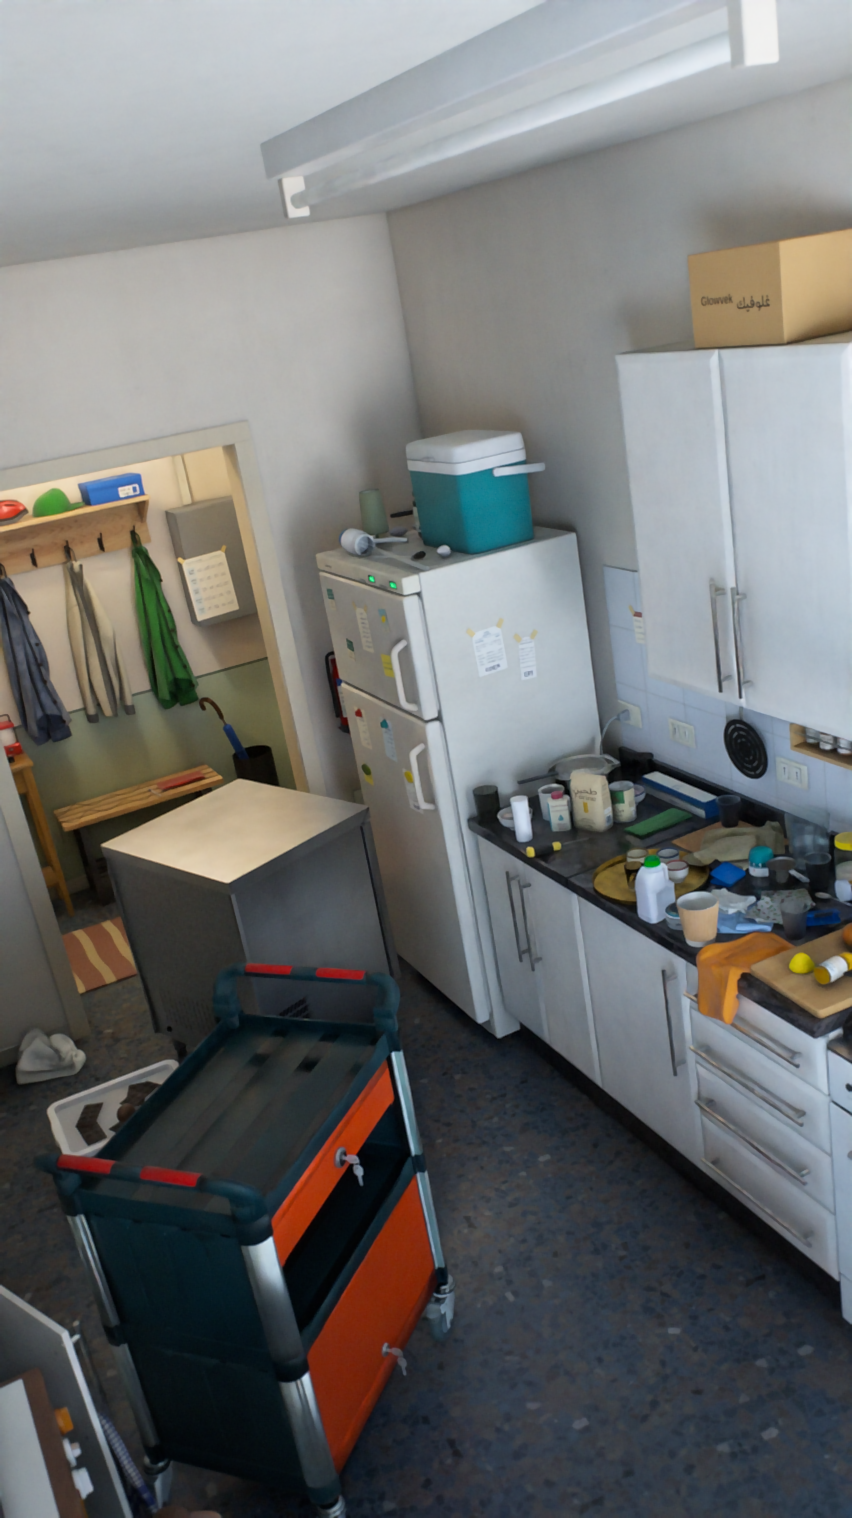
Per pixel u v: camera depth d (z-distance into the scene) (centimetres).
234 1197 237.9
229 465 478.3
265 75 156.3
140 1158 273.0
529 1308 335.0
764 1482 278.1
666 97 252.5
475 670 405.7
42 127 166.6
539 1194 375.5
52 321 429.4
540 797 401.4
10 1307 246.9
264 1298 250.7
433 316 462.8
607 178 352.1
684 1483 280.9
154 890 433.5
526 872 391.7
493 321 427.5
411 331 481.3
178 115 175.2
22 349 427.5
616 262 359.9
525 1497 283.8
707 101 272.9
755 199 305.7
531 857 380.9
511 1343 325.1
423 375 483.6
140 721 627.9
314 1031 309.3
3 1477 206.7
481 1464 293.4
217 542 605.0
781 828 367.5
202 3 115.7
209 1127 279.7
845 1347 307.8
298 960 424.5
